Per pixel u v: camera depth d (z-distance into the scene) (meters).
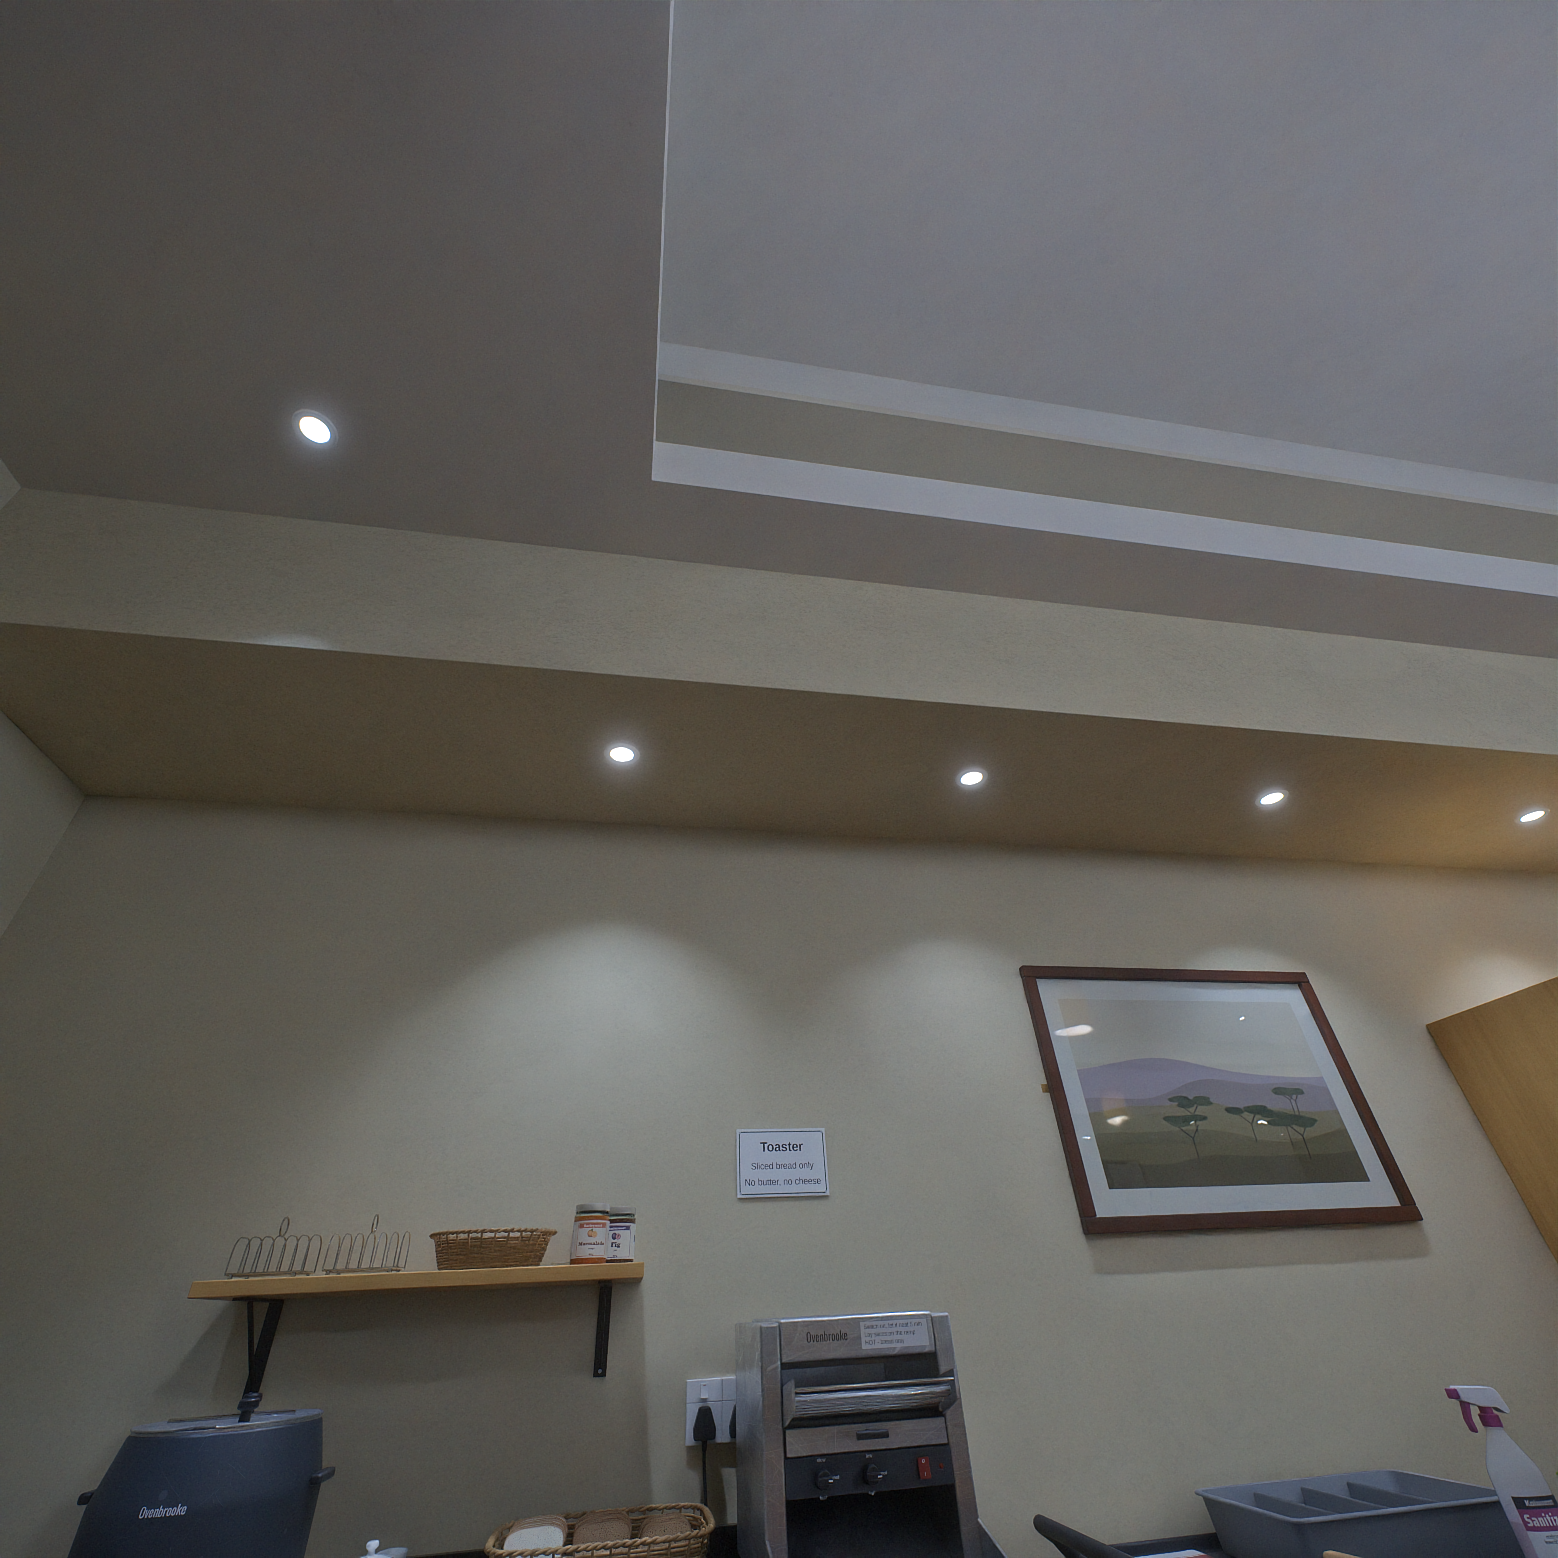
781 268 2.372
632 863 2.376
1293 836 2.728
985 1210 1.959
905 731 2.126
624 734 2.080
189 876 2.111
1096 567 2.278
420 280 1.574
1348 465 2.904
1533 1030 2.227
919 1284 1.836
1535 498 3.029
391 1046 1.944
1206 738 2.217
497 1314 1.662
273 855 2.189
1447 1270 2.073
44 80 1.301
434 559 2.015
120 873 2.083
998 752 2.227
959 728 2.126
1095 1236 1.968
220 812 2.239
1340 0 1.932
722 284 2.401
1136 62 2.012
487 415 1.814
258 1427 1.212
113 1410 1.474
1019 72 2.018
